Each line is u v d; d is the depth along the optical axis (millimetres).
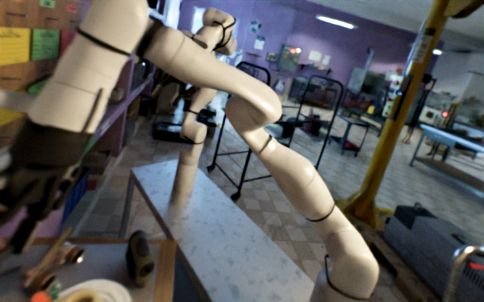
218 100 5574
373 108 6098
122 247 623
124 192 1908
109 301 456
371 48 7921
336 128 5576
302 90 7277
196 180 1148
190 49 370
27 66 665
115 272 561
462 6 1784
